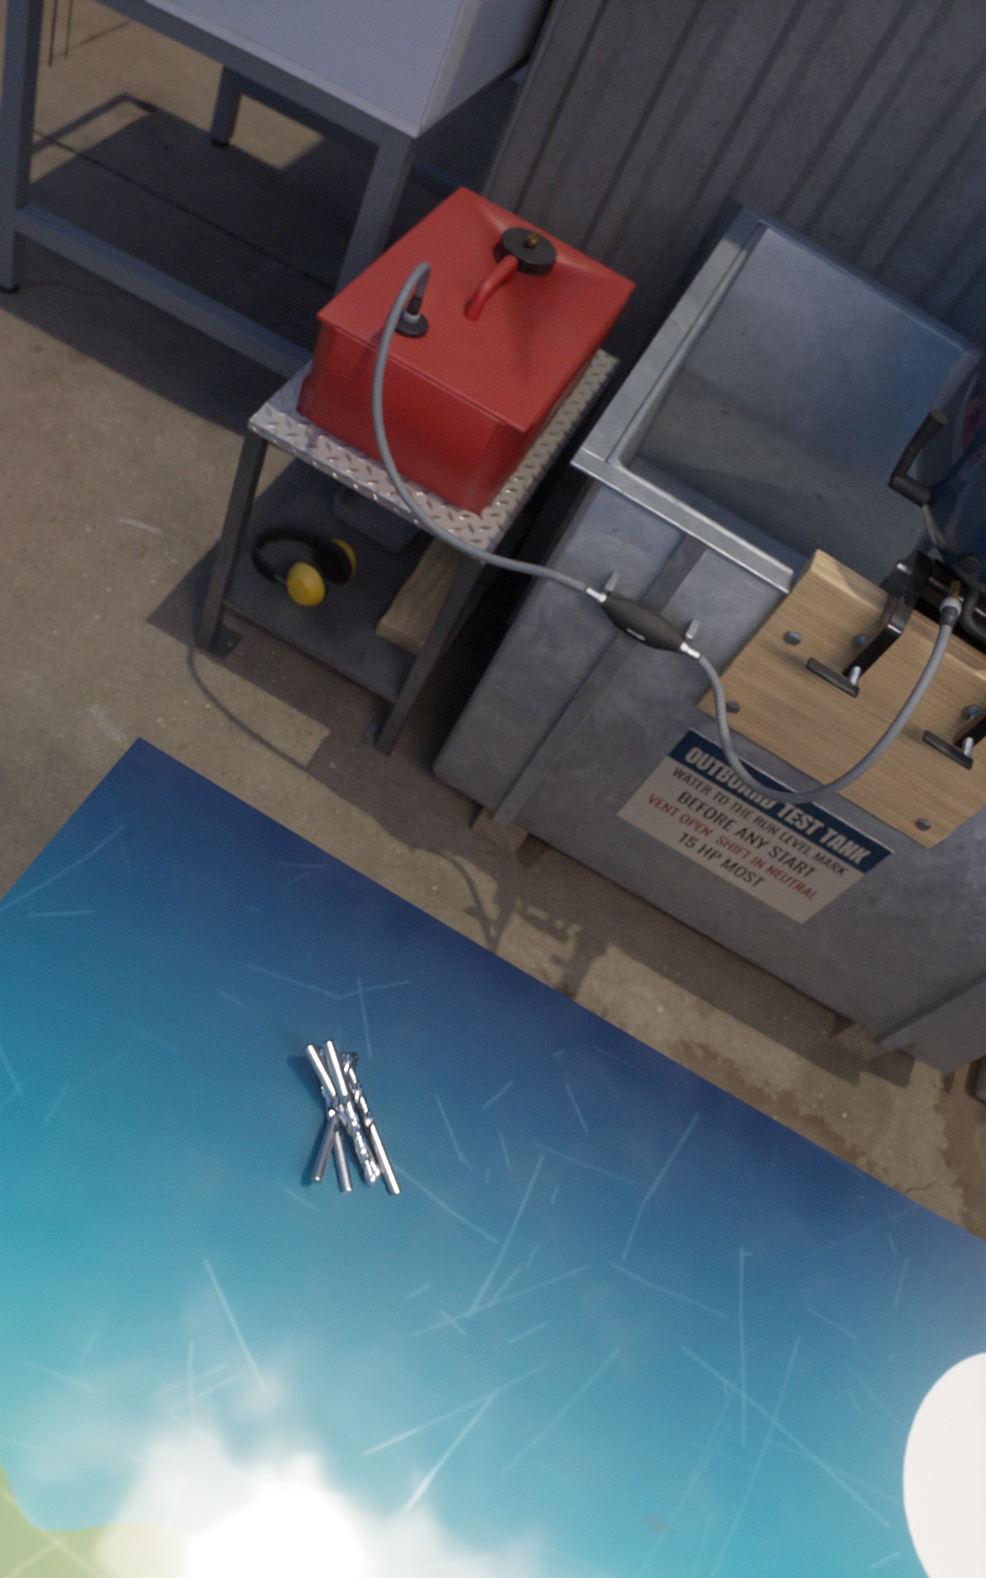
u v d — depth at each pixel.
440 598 2.174
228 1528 0.839
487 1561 0.885
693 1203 1.103
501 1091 1.098
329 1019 1.079
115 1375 0.869
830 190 2.027
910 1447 1.045
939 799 1.614
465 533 1.757
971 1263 1.167
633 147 2.105
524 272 1.805
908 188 1.960
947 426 1.357
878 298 1.961
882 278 2.119
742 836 1.874
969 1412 1.081
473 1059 1.106
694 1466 0.976
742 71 1.945
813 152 1.999
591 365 2.075
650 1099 1.145
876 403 2.105
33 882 1.048
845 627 1.472
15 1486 0.806
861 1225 1.149
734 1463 0.988
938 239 2.023
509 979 1.160
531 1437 0.947
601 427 1.506
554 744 1.864
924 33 1.768
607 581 1.580
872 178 1.993
